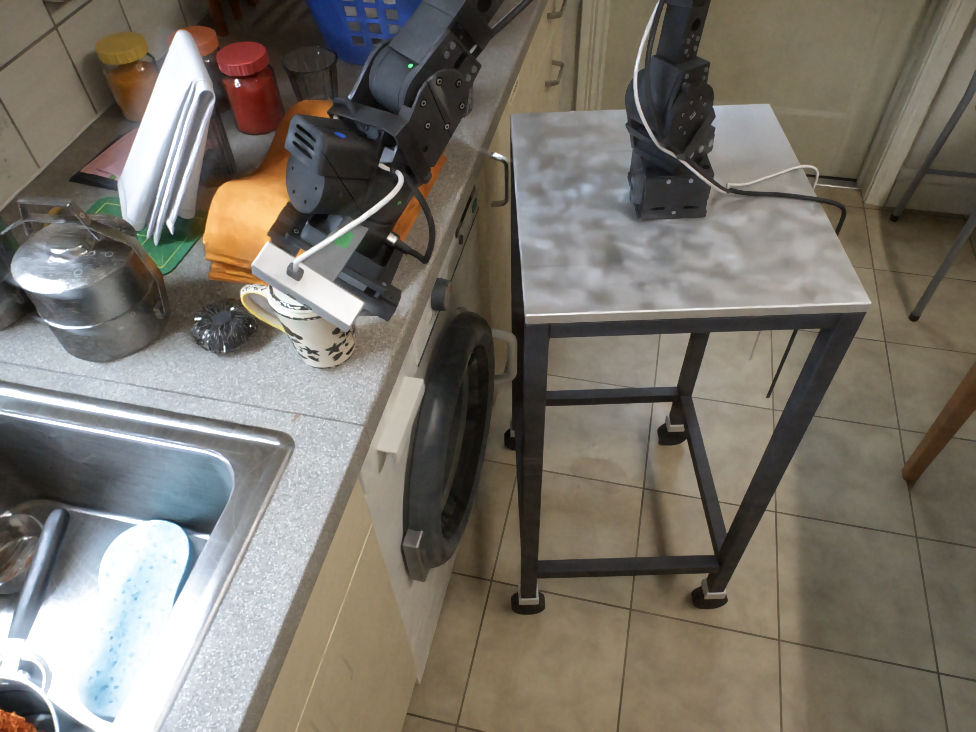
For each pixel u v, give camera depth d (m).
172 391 0.792
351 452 0.732
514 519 1.694
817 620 1.520
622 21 2.263
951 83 2.080
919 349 1.989
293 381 0.795
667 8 0.803
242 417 0.765
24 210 0.742
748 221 0.961
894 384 1.914
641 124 0.933
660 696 1.433
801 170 1.030
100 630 0.781
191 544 0.854
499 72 1.216
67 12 1.078
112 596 0.805
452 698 1.443
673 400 1.672
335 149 0.576
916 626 1.505
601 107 2.492
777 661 1.469
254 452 0.733
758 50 2.242
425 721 1.417
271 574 0.650
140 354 0.828
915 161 2.274
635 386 1.937
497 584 1.593
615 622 1.531
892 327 2.044
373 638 0.994
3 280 0.831
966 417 1.528
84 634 0.794
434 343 1.129
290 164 0.618
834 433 1.820
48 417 0.771
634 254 0.926
